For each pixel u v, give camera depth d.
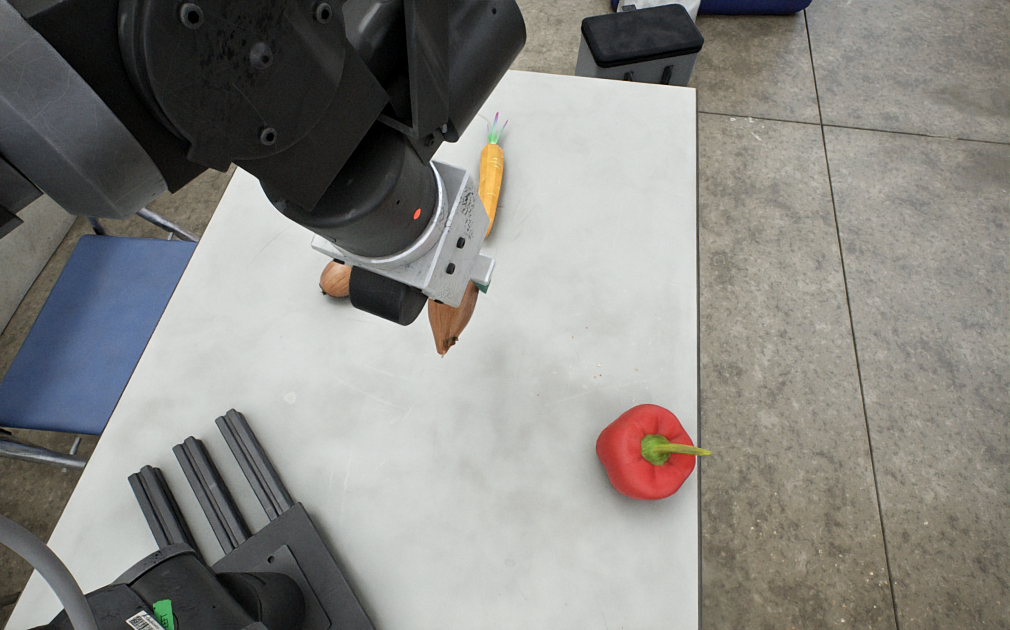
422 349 0.552
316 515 0.479
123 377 0.815
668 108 0.706
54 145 0.094
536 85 0.729
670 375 0.536
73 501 0.487
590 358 0.545
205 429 0.516
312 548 0.442
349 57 0.140
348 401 0.527
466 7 0.173
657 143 0.678
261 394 0.532
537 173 0.658
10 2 0.090
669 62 1.454
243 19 0.109
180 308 0.577
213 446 0.509
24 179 0.099
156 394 0.533
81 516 0.481
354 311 0.573
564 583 0.452
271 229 0.624
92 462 0.503
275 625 0.364
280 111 0.129
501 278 0.590
